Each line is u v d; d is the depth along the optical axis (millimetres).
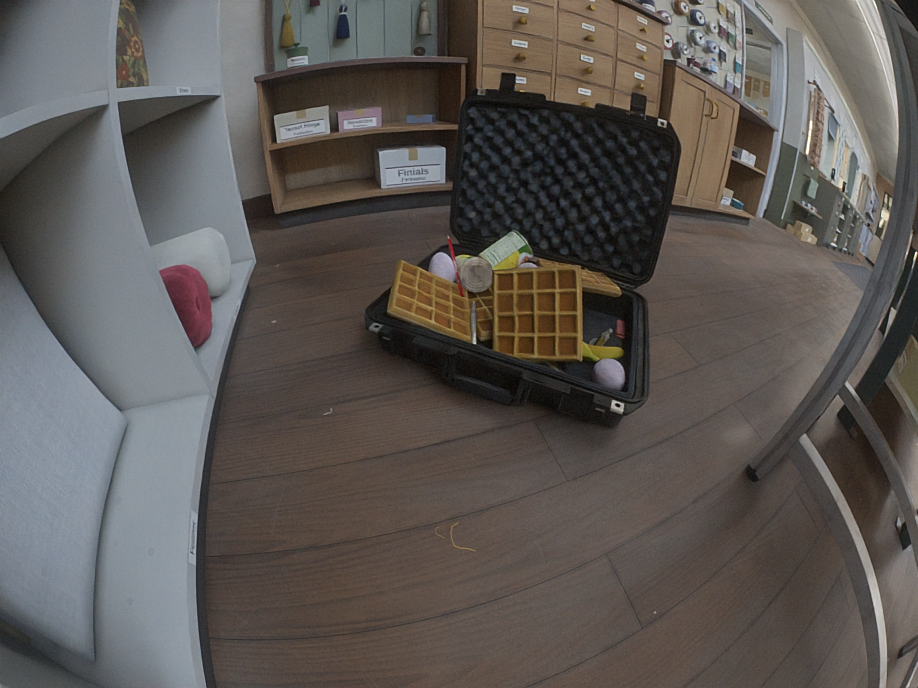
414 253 1020
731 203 1748
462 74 980
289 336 728
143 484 337
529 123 660
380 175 1228
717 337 744
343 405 587
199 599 303
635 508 436
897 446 344
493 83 979
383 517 441
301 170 1308
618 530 413
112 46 120
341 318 775
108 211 249
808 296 1034
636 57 938
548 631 320
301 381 628
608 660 278
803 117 1274
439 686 273
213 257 603
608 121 585
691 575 342
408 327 610
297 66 847
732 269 1101
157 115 427
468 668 290
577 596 350
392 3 875
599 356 620
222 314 625
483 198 815
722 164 1336
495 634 322
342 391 611
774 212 2124
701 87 994
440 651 308
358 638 315
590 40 862
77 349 327
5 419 131
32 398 183
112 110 178
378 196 1270
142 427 406
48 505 164
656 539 394
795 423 345
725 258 1183
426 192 1313
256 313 798
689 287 936
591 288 643
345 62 843
